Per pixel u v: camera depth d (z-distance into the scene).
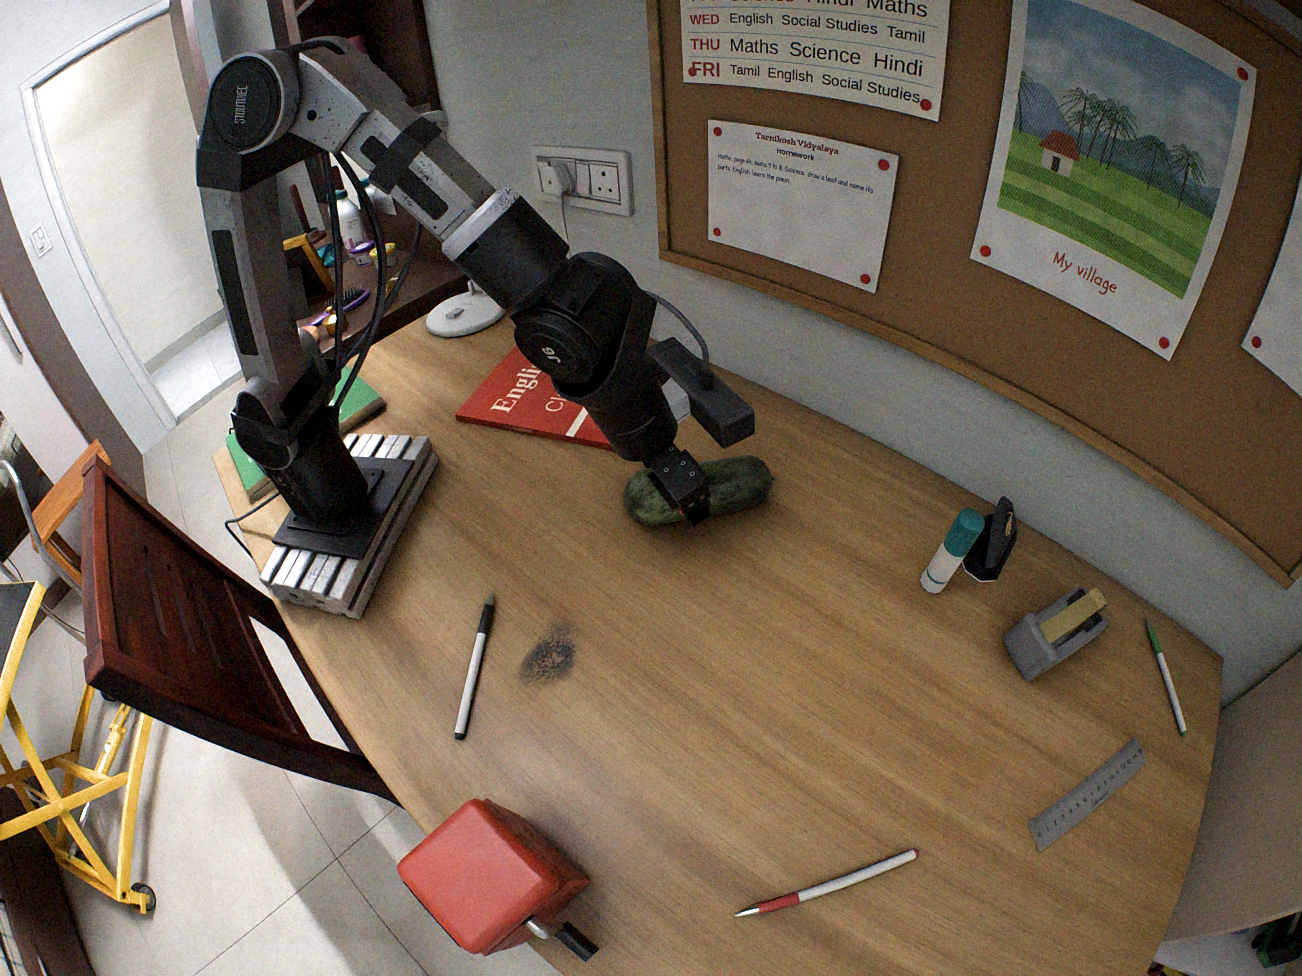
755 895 0.289
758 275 0.541
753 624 0.436
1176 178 0.187
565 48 0.491
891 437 0.561
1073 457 0.402
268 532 0.533
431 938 0.767
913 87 0.299
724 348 0.661
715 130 0.448
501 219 0.264
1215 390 0.246
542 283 0.295
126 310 2.204
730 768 0.356
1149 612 0.385
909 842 0.299
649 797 0.345
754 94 0.398
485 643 0.436
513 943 0.237
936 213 0.364
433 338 0.788
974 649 0.397
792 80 0.361
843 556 0.475
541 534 0.513
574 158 0.608
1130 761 0.291
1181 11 0.093
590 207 0.641
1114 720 0.323
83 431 1.251
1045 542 0.462
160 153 1.861
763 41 0.348
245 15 0.905
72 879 0.596
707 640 0.429
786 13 0.315
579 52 0.485
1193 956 0.170
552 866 0.236
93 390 1.512
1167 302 0.248
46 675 1.069
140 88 1.462
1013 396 0.408
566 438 0.594
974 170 0.316
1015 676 0.373
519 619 0.451
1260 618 0.271
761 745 0.365
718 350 0.670
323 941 0.724
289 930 0.725
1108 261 0.273
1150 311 0.265
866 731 0.363
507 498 0.547
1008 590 0.431
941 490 0.520
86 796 0.614
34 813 0.423
